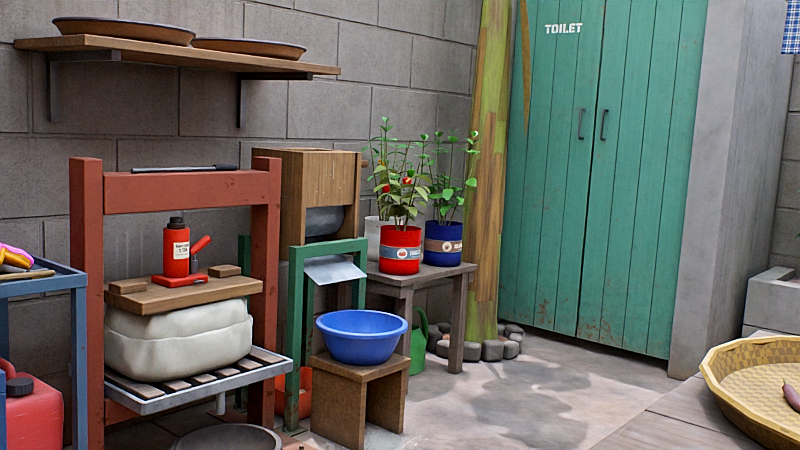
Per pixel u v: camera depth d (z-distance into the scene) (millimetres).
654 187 3158
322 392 2353
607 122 3273
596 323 3382
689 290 3046
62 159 2081
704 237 2990
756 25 2970
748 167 3159
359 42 2938
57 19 1829
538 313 3576
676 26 3047
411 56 3203
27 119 1992
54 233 2091
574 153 3388
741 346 920
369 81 3013
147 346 1892
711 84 2927
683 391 843
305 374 2733
